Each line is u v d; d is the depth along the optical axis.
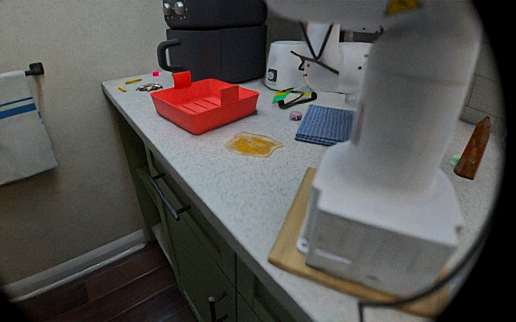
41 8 0.689
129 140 1.021
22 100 0.696
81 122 0.899
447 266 0.208
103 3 0.794
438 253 0.150
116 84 0.844
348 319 0.179
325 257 0.198
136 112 0.597
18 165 0.746
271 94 0.699
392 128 0.171
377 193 0.192
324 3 0.151
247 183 0.343
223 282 0.434
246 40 0.749
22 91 0.687
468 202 0.283
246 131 0.490
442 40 0.133
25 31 0.686
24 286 0.950
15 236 0.879
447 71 0.138
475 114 0.489
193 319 0.950
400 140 0.170
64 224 0.997
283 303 0.218
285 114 0.564
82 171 0.968
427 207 0.176
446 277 0.089
